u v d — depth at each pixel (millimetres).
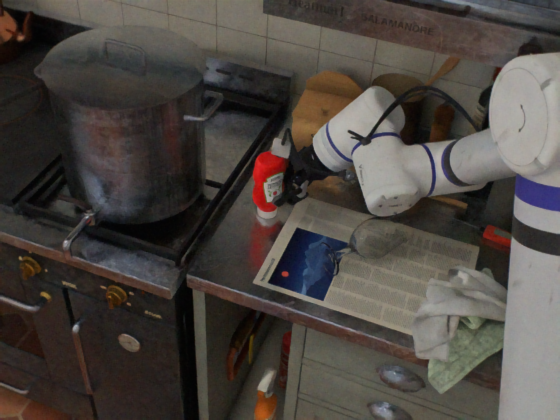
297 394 1533
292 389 1526
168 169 1390
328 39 1740
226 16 1808
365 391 1430
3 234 1458
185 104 1328
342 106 1642
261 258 1406
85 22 1945
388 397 1414
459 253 1449
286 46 1798
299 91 1873
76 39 1419
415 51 1674
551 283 705
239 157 1717
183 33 1892
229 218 1491
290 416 1601
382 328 1287
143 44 1413
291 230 1473
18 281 1589
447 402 1353
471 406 1333
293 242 1446
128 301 1471
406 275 1393
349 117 1271
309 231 1474
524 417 775
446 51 1182
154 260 1420
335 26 1229
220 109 1873
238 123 1828
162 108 1287
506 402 800
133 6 1898
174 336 1492
